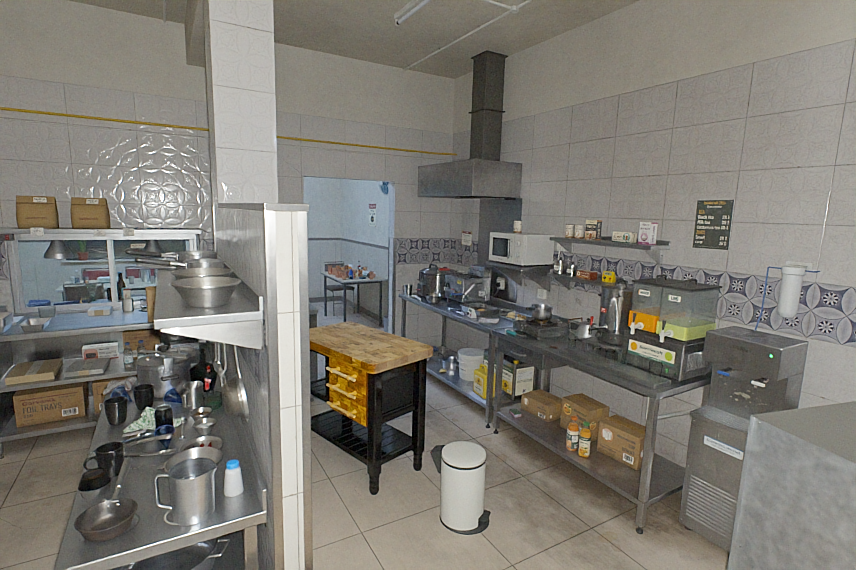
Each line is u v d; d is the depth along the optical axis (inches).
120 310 152.90
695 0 112.28
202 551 67.49
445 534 102.12
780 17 97.34
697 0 111.87
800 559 44.81
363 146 186.34
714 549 99.93
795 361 91.57
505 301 177.53
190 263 70.94
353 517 106.85
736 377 99.46
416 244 207.41
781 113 98.17
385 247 278.87
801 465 44.55
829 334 93.20
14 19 130.36
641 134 126.88
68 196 142.51
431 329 218.65
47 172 139.11
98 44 140.52
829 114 91.18
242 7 89.57
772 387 93.58
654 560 96.21
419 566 92.72
